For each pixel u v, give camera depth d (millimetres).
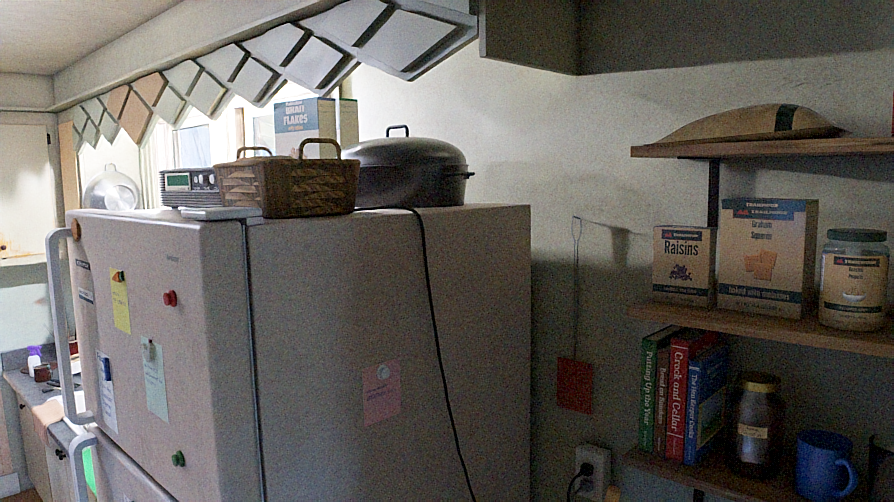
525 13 1168
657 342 1098
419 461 1190
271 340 929
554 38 1245
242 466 909
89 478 2107
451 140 1620
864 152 838
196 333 884
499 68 1483
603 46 1283
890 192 951
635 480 1339
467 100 1566
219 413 877
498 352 1348
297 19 1485
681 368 1067
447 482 1257
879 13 932
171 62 1970
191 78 1911
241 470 908
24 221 3133
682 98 1177
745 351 1143
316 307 986
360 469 1080
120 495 1284
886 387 981
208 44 1730
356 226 1032
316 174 1051
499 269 1327
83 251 1268
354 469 1070
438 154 1299
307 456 994
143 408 1097
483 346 1308
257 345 913
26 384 3135
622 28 1248
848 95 978
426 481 1210
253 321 909
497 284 1326
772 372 1112
